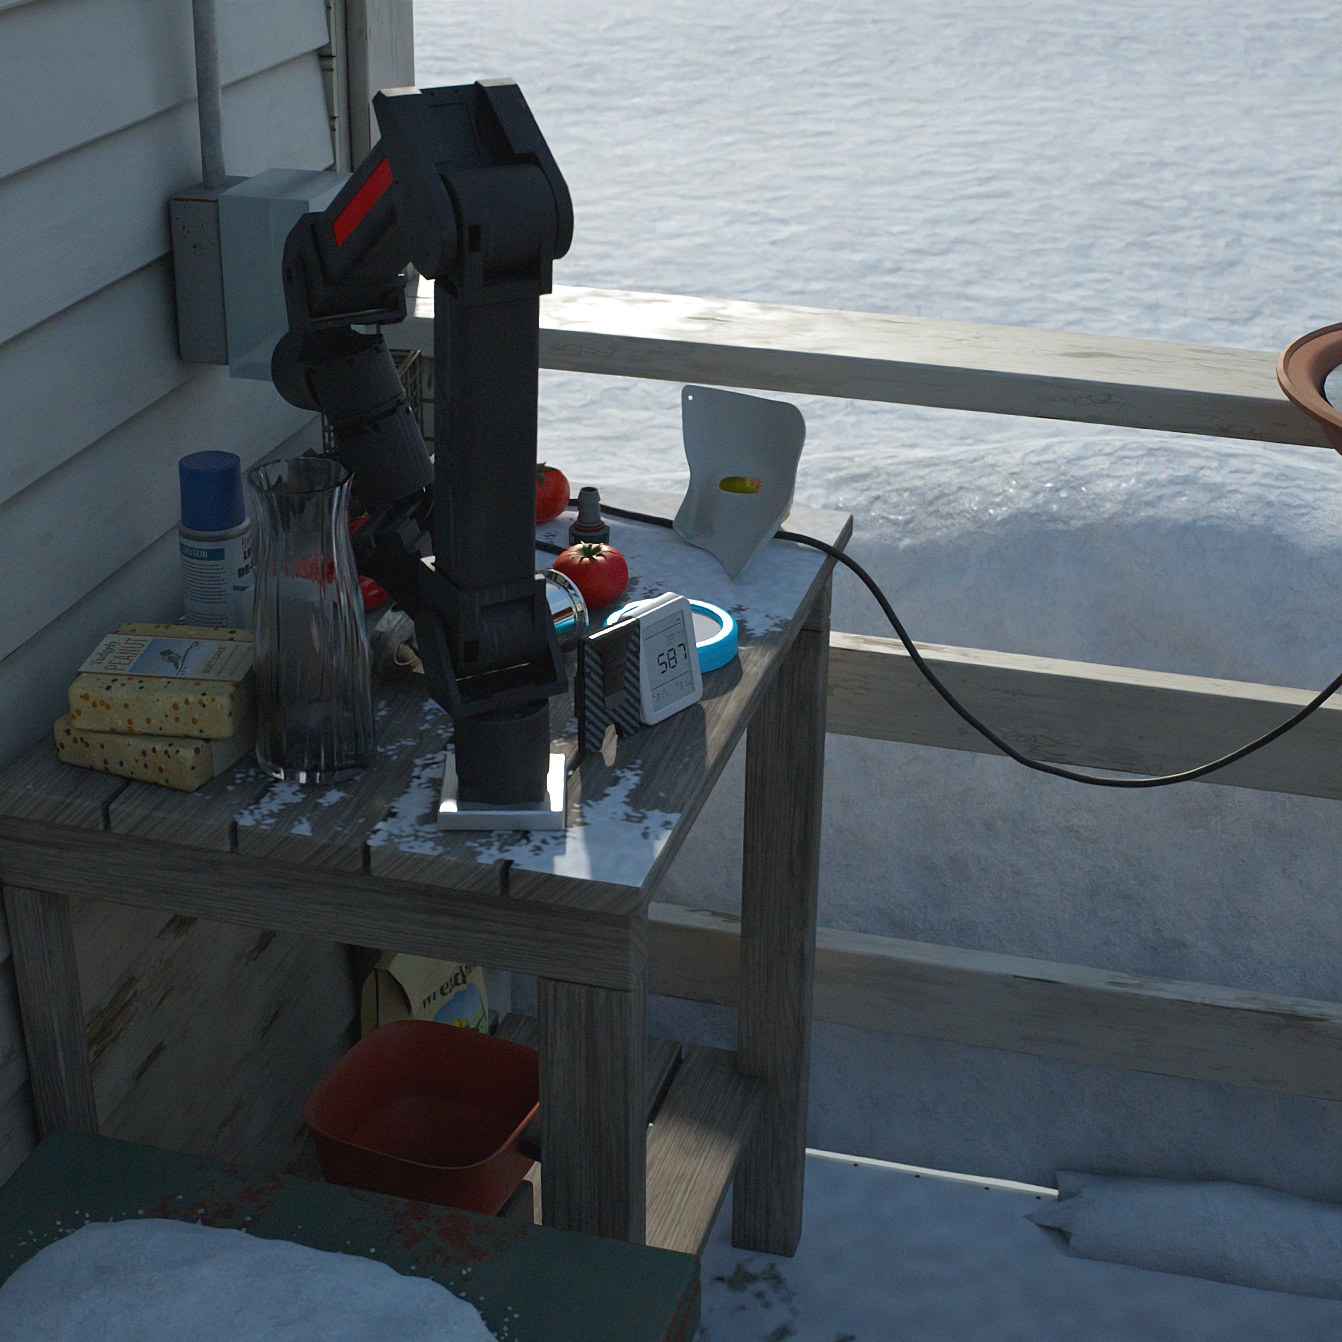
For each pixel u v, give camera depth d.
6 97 1.401
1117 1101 2.264
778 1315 2.126
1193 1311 2.133
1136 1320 2.122
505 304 1.287
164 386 1.659
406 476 1.523
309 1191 1.382
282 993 2.029
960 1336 2.101
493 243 1.259
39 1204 1.361
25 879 1.502
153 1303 1.235
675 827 1.418
